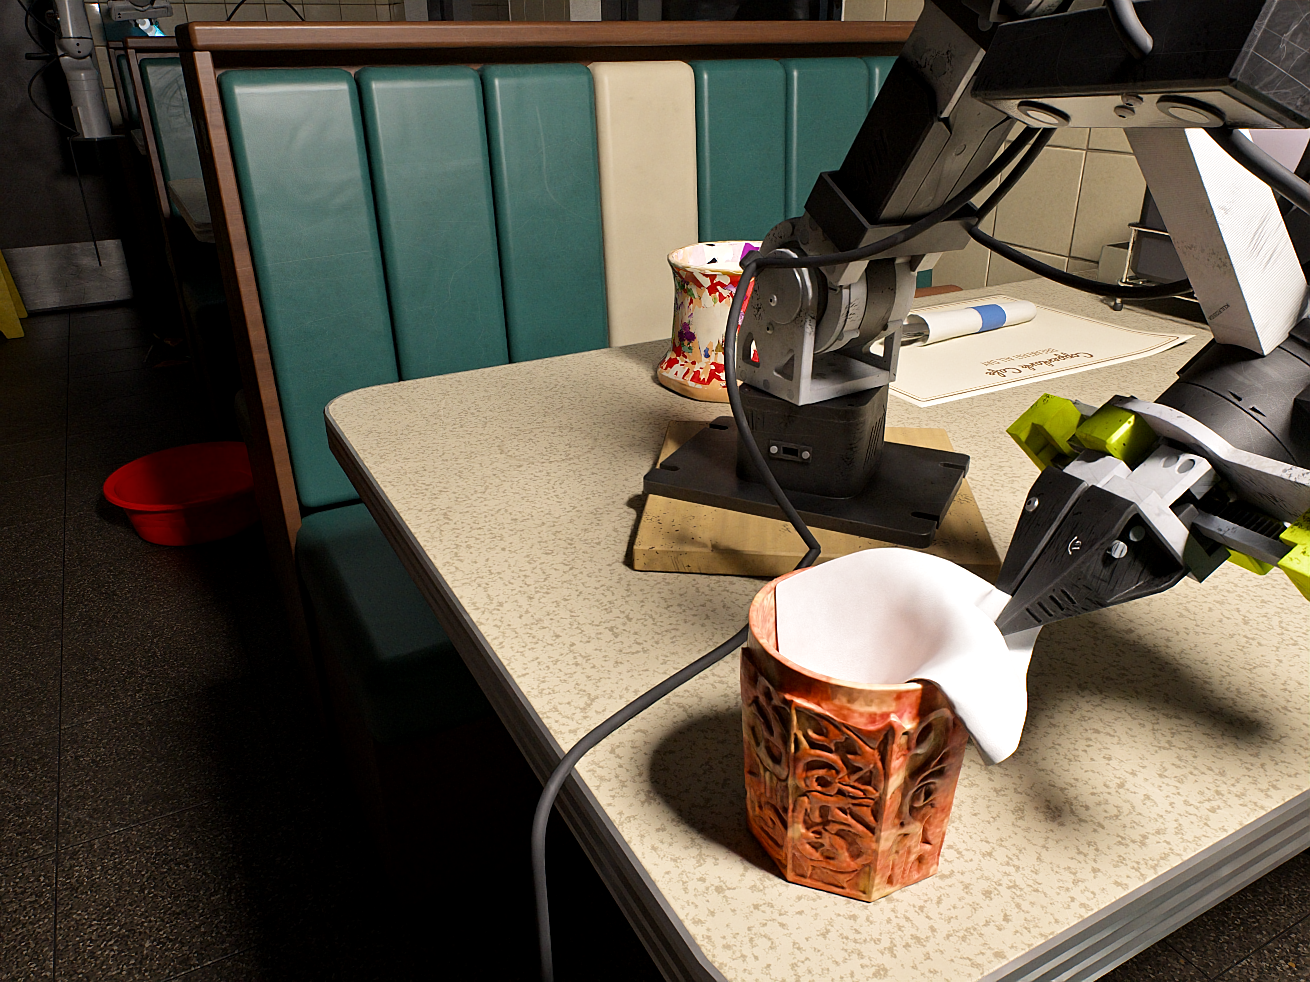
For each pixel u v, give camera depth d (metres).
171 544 2.184
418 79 1.185
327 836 1.386
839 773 0.318
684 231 1.420
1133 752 0.411
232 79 1.095
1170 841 0.365
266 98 1.112
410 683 0.980
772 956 0.321
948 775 0.327
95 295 4.188
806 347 0.543
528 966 1.188
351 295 1.223
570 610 0.518
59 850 1.369
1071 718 0.432
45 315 4.104
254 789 1.475
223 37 1.063
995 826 0.373
